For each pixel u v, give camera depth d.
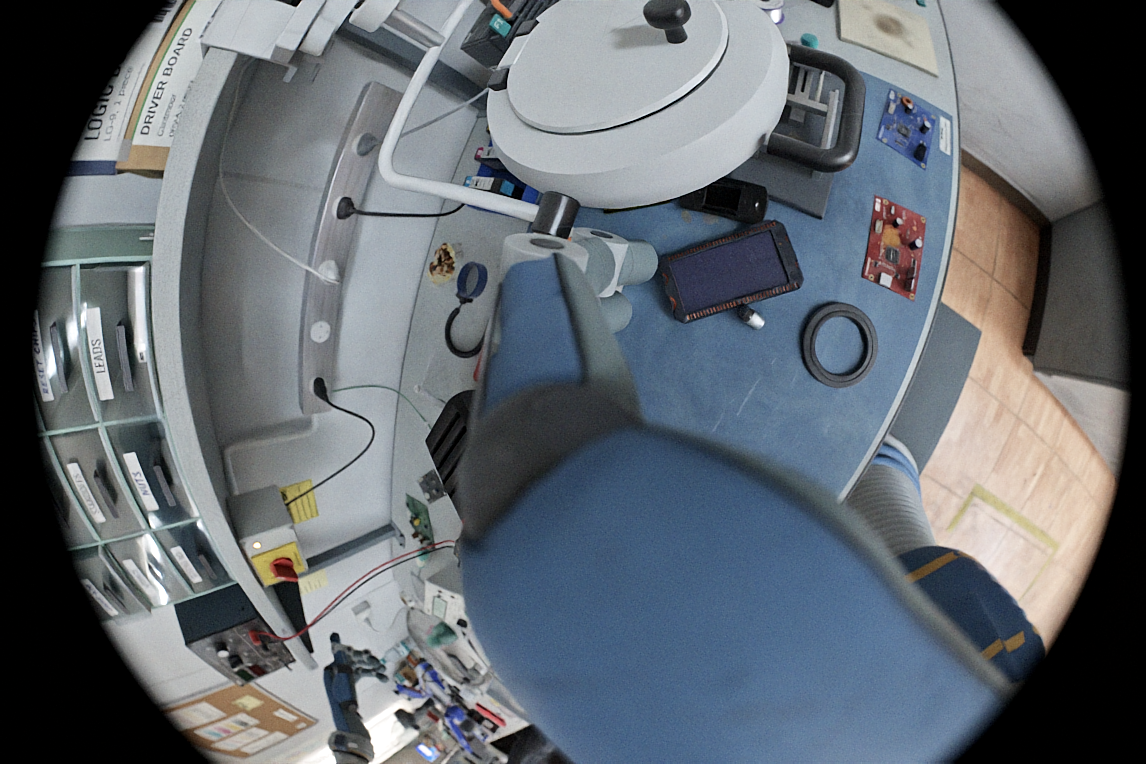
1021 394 0.424
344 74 0.256
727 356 0.320
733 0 0.070
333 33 0.089
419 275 0.579
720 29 0.073
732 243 0.292
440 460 0.223
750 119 0.086
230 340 0.291
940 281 0.193
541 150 0.121
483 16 0.228
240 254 0.265
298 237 0.339
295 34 0.067
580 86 0.103
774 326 0.294
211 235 0.213
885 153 0.201
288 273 0.348
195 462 0.129
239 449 0.321
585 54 0.099
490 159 0.380
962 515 0.562
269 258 0.310
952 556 0.229
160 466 0.097
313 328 0.391
